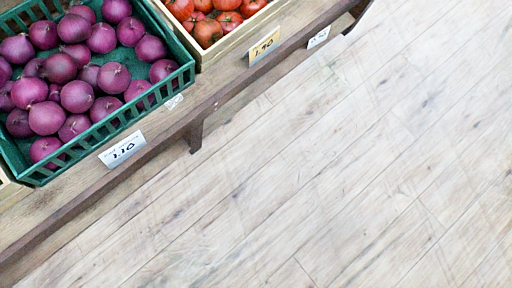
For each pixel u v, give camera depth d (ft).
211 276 4.346
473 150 5.016
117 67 2.617
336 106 5.084
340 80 5.204
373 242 4.575
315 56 5.292
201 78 2.986
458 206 4.774
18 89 2.525
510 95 5.300
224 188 4.658
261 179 4.721
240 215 4.573
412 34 5.501
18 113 2.585
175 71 2.570
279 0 2.883
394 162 4.897
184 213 4.538
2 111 2.688
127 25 2.835
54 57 2.592
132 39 2.857
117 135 2.797
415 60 5.373
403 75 5.290
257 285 4.348
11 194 2.462
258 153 4.819
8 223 2.574
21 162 2.526
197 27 2.781
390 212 4.698
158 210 4.530
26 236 2.472
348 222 4.628
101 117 2.634
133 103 2.505
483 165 4.961
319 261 4.470
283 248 4.489
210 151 4.790
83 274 4.268
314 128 4.969
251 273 4.383
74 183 2.681
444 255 4.581
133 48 2.985
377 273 4.470
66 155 2.699
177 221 4.505
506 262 4.605
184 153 4.376
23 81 2.543
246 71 2.929
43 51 2.929
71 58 2.649
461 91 5.270
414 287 4.448
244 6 3.006
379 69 5.295
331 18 3.236
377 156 4.908
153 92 2.772
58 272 4.259
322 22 3.127
